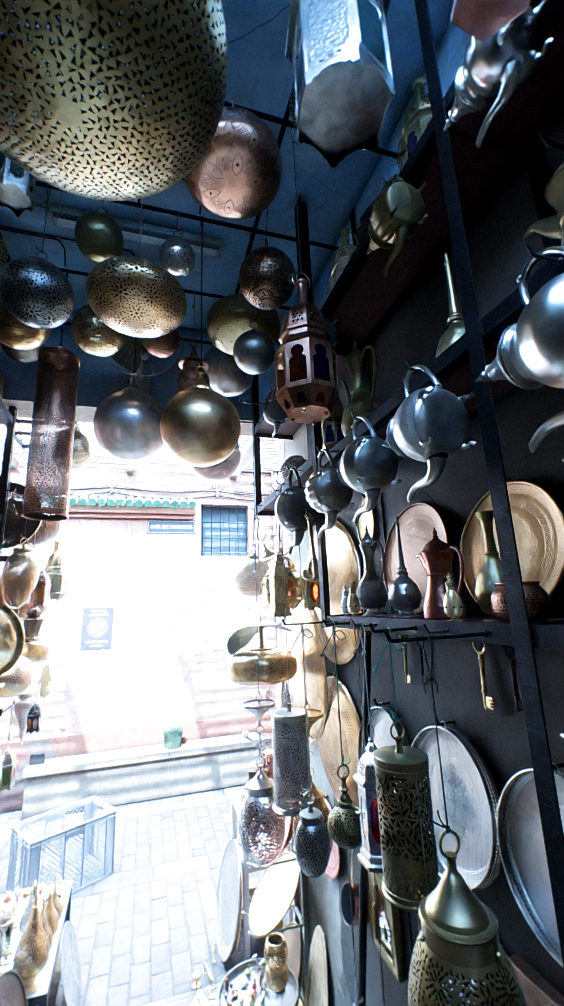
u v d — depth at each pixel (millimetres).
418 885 661
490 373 591
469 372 780
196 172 1087
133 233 1637
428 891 661
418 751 748
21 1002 1679
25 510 1448
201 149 716
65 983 2009
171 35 550
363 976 1129
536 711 552
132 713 4640
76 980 2150
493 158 866
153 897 2844
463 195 943
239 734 4867
